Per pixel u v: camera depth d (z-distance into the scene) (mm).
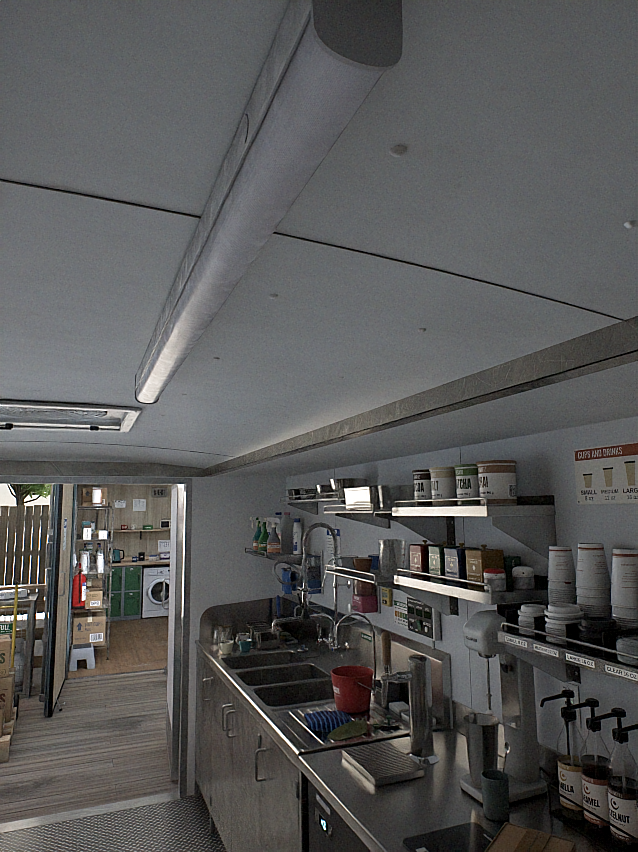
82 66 452
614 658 1321
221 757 3054
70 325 1076
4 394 1691
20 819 3404
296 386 1505
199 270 684
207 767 3350
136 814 3443
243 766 2665
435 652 2335
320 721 2227
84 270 832
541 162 555
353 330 1057
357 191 617
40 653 7440
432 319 978
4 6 398
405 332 1049
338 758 1969
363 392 1514
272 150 444
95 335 1137
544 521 1789
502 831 1308
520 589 1764
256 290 894
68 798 3648
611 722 1588
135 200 645
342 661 3089
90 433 2539
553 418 1576
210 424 2183
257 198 506
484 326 991
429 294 877
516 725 1749
